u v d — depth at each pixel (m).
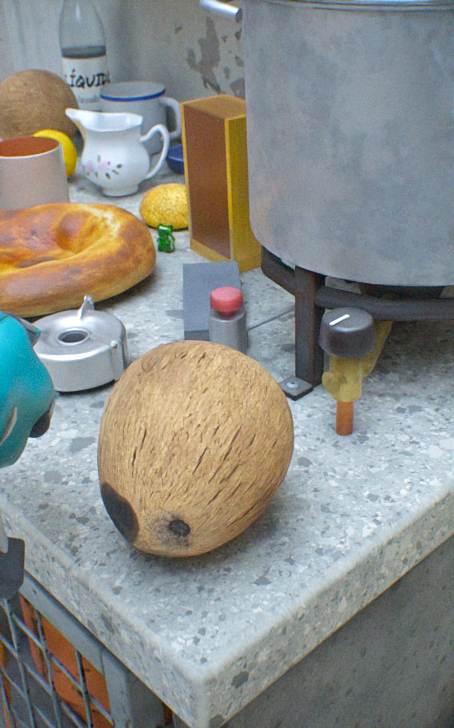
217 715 0.438
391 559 0.512
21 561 0.419
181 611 0.453
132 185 1.009
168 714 1.333
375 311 0.576
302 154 0.546
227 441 0.440
